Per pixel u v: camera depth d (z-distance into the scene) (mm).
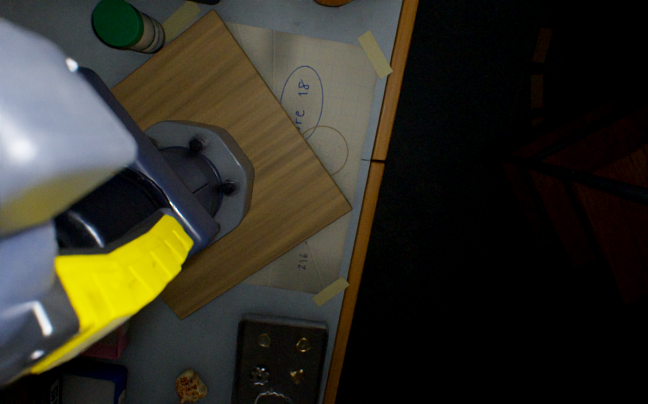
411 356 1573
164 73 421
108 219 211
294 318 511
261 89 426
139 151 266
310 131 451
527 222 1371
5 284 51
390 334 1547
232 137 436
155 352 528
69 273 73
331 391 544
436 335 1548
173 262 113
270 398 542
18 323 58
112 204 222
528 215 1352
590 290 1496
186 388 522
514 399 1626
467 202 1407
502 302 1510
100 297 77
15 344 58
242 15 420
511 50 1274
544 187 1130
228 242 472
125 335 505
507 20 1251
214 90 426
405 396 1568
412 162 1370
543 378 1599
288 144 441
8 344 59
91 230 198
